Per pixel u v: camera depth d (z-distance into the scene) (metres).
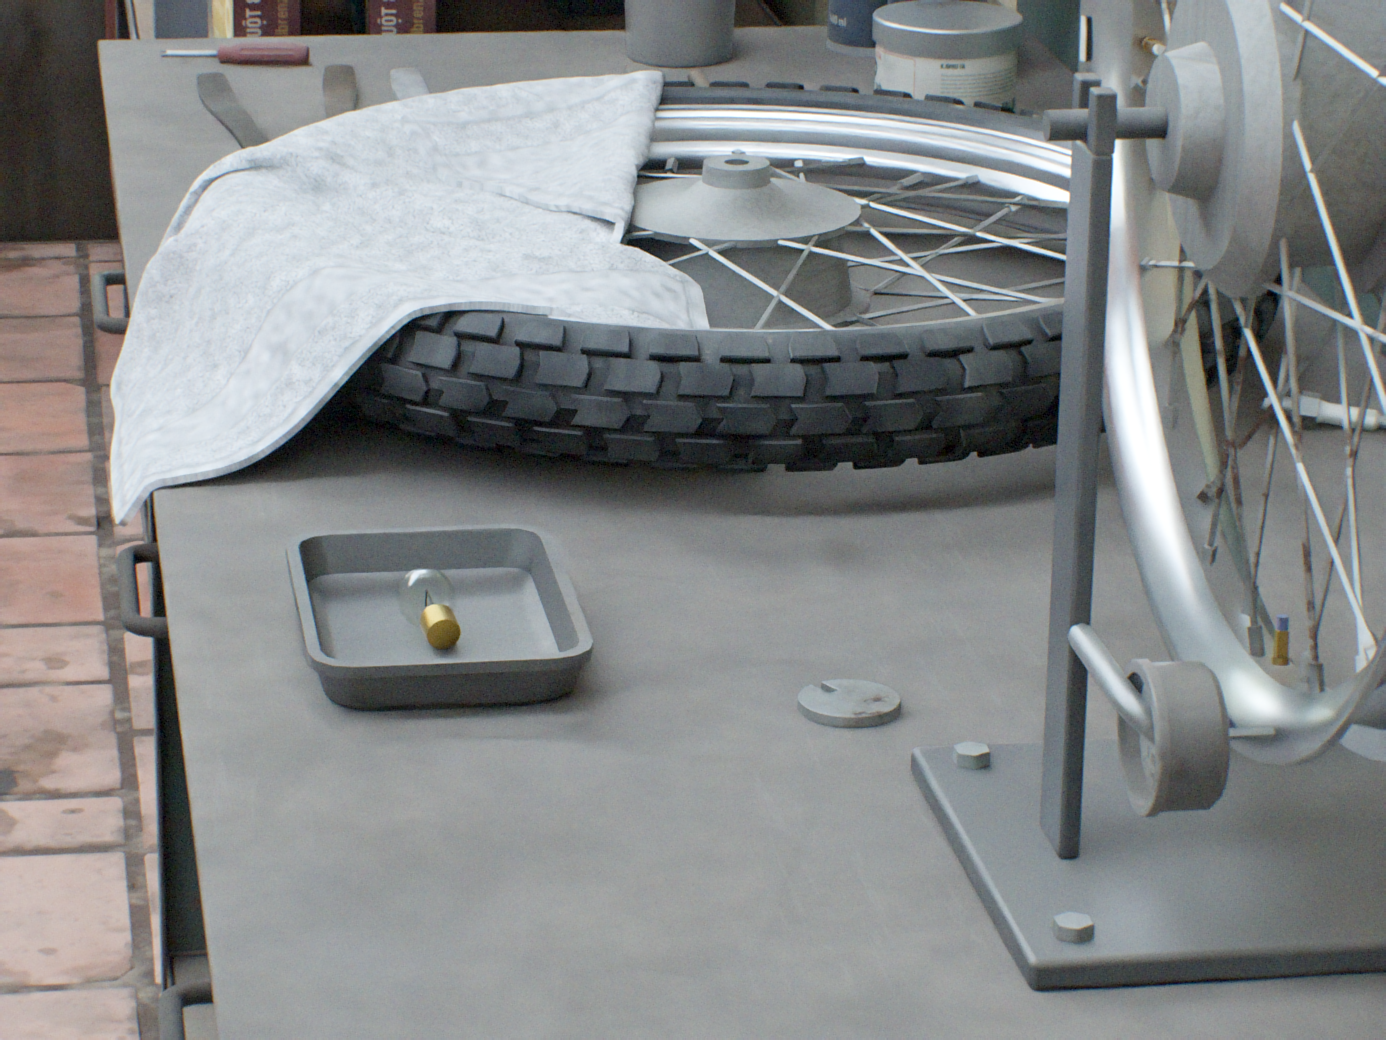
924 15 2.635
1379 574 1.852
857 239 2.379
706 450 1.898
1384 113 1.408
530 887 1.517
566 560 1.854
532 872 1.530
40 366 4.968
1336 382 2.128
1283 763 1.431
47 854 3.609
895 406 1.896
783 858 1.545
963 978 1.449
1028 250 2.138
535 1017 1.415
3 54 5.406
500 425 1.916
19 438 4.705
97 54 5.425
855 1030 1.409
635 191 2.172
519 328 1.915
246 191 2.115
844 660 1.741
